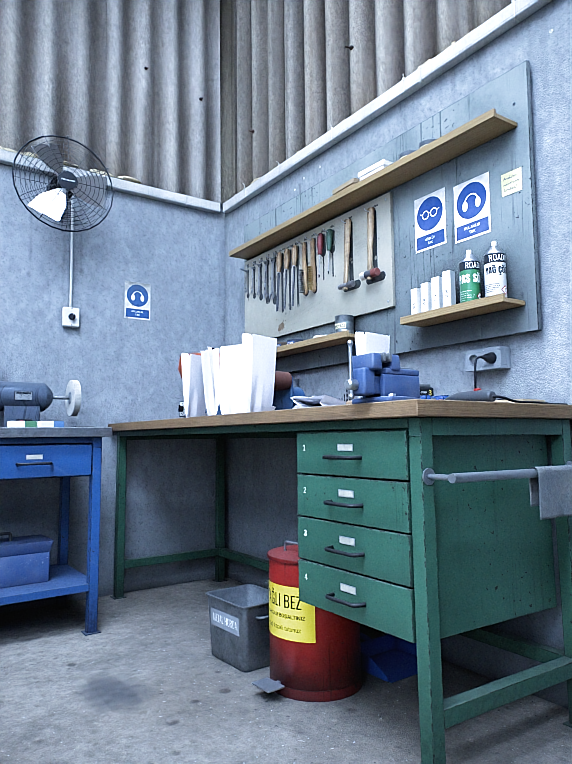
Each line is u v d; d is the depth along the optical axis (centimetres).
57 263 312.9
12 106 311.3
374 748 156.8
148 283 340.2
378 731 165.6
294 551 197.4
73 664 217.8
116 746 159.7
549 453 186.9
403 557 143.8
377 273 242.2
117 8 348.8
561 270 186.6
